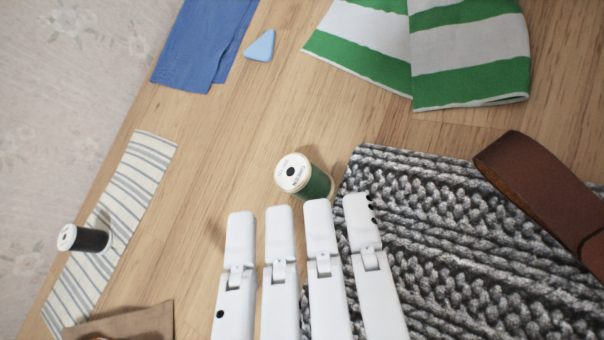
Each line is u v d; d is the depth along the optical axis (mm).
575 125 185
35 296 452
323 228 145
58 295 396
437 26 231
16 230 418
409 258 204
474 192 198
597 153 176
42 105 411
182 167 358
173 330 286
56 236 457
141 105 453
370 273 127
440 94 229
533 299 167
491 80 211
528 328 164
